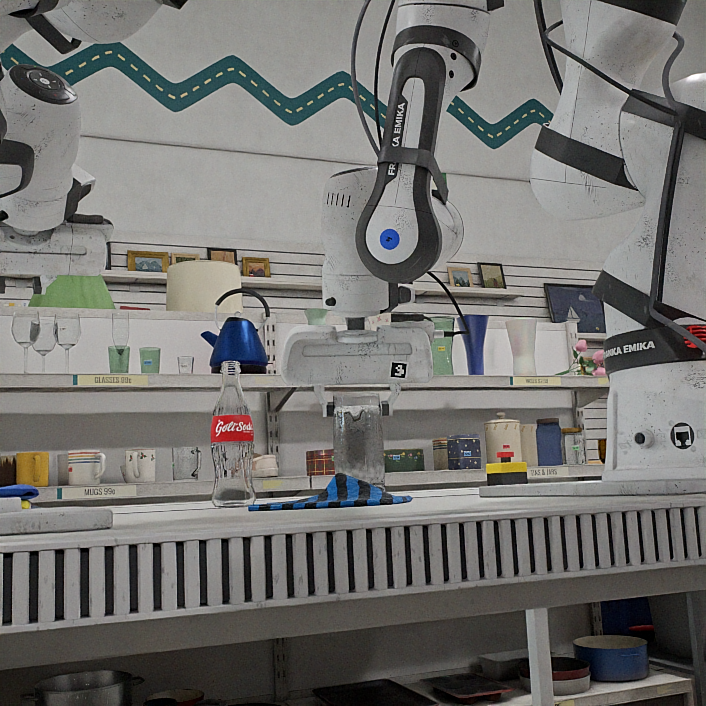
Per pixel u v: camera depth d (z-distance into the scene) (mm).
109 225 1083
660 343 794
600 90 861
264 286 5565
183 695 2536
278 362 2900
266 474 2425
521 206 6495
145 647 492
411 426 3045
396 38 999
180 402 2758
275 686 2719
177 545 472
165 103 5583
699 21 7491
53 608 441
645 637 3308
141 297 5314
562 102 891
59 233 1052
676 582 637
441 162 6293
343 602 540
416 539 522
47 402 2610
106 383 2367
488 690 2640
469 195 6338
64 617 443
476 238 6303
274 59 5922
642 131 826
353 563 507
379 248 965
